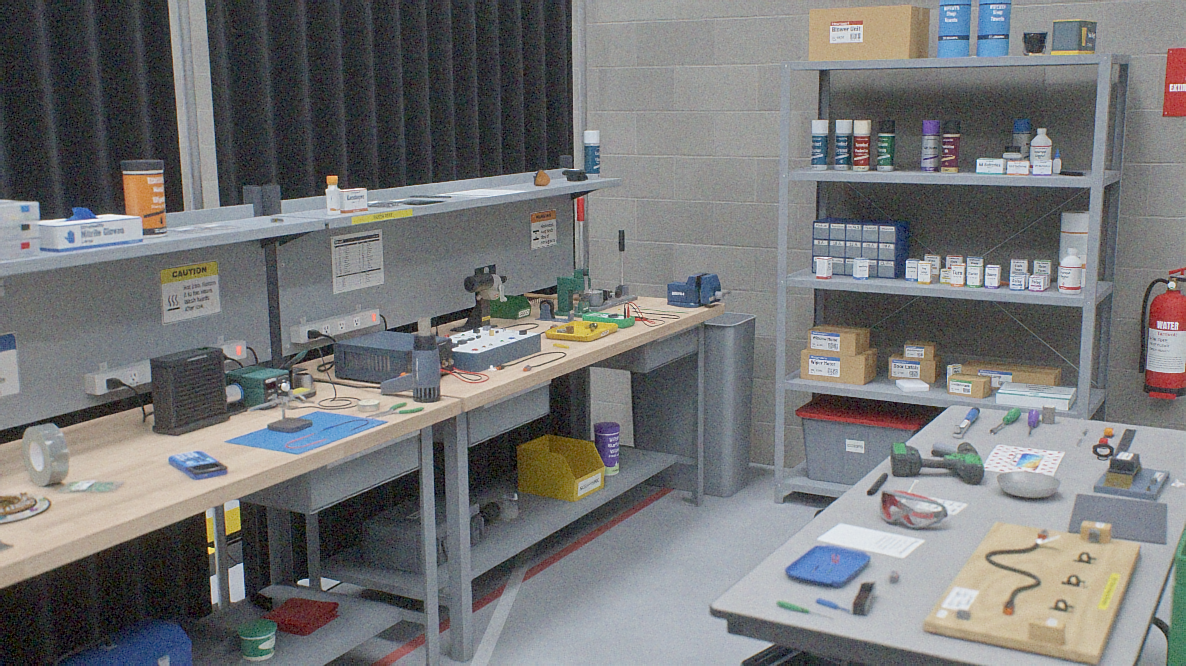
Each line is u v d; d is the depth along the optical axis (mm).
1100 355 5128
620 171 6107
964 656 2293
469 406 3752
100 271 3454
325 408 3603
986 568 2639
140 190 3359
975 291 4875
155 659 3239
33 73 3416
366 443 3358
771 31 5620
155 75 3811
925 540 2870
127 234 3266
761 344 5895
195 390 3394
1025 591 2520
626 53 5986
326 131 4440
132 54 3679
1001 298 4831
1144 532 2902
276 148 4280
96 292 3448
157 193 3384
